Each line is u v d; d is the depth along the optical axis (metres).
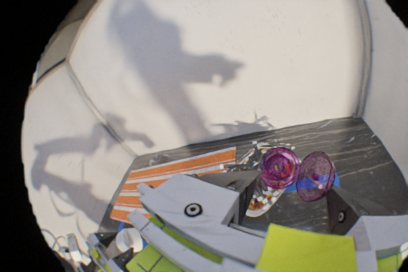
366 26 0.156
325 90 0.374
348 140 0.349
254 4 0.225
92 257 0.106
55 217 0.174
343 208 0.057
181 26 0.279
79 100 0.416
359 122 0.375
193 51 0.338
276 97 0.425
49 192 0.189
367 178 0.240
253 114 0.490
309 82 0.366
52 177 0.230
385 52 0.148
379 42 0.152
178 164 0.562
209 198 0.058
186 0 0.220
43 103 0.174
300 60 0.323
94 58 0.315
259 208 0.284
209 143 0.602
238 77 0.395
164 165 0.594
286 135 0.474
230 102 0.463
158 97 0.472
